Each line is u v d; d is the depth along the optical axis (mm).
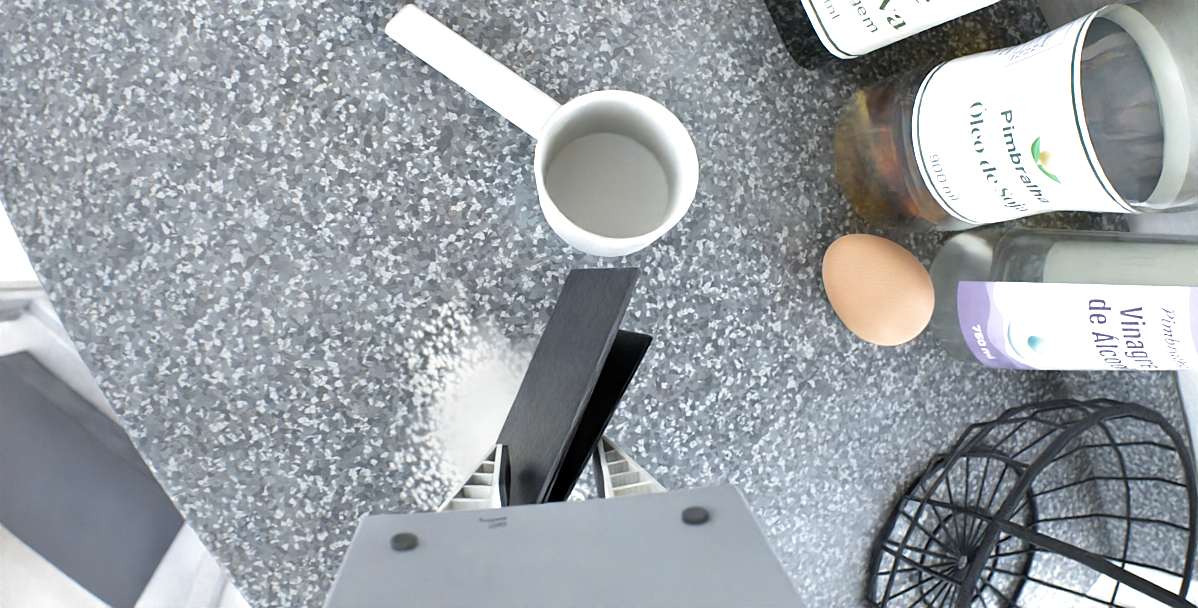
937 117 285
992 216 291
